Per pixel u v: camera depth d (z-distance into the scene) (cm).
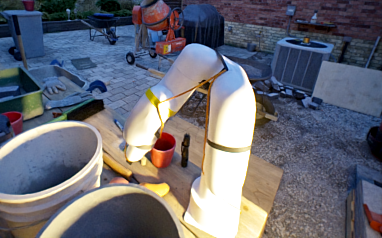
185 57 43.3
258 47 558.4
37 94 96.7
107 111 108.8
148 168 75.0
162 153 70.8
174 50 365.9
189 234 55.1
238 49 569.2
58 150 62.6
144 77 351.2
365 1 400.7
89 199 40.1
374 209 121.3
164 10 351.9
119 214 43.9
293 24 490.9
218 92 35.7
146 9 345.1
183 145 72.6
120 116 105.0
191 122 234.6
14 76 122.6
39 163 60.1
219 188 40.3
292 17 488.8
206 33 463.1
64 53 456.5
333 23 440.5
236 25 584.2
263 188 157.6
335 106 287.8
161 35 578.3
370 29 404.9
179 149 192.5
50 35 618.2
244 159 37.4
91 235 42.8
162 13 350.0
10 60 397.9
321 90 298.0
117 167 70.8
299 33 486.5
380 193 131.7
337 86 288.5
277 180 165.1
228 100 34.1
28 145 56.6
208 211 53.8
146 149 53.8
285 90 326.8
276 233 128.5
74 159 64.7
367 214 114.9
